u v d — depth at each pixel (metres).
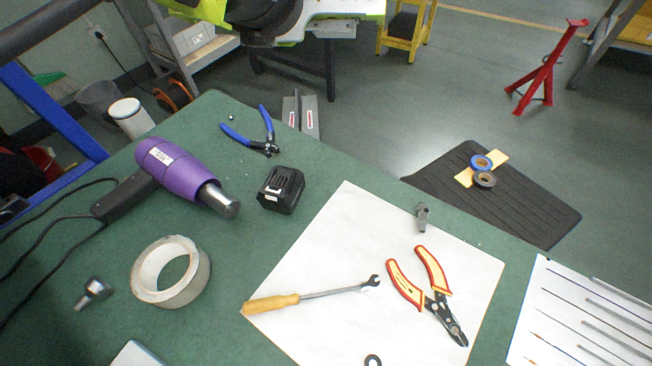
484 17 2.580
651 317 0.385
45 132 1.879
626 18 1.532
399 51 2.309
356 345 0.384
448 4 2.780
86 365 0.388
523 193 0.746
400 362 0.370
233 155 0.613
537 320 0.390
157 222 0.521
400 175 1.547
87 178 0.595
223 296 0.434
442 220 0.492
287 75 2.188
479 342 0.380
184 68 1.901
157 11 1.614
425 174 0.801
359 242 0.474
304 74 2.184
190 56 1.961
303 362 0.376
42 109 0.540
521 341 0.376
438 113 1.833
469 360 0.368
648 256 1.214
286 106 1.633
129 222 0.524
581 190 1.429
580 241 1.270
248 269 0.458
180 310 0.425
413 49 2.079
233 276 0.452
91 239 0.507
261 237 0.491
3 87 1.636
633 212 1.341
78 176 0.645
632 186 1.427
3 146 0.669
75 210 0.547
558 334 0.379
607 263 1.205
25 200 0.598
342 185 0.547
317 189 0.546
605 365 0.356
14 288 0.460
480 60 2.169
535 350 0.369
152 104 2.057
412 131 1.746
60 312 0.433
